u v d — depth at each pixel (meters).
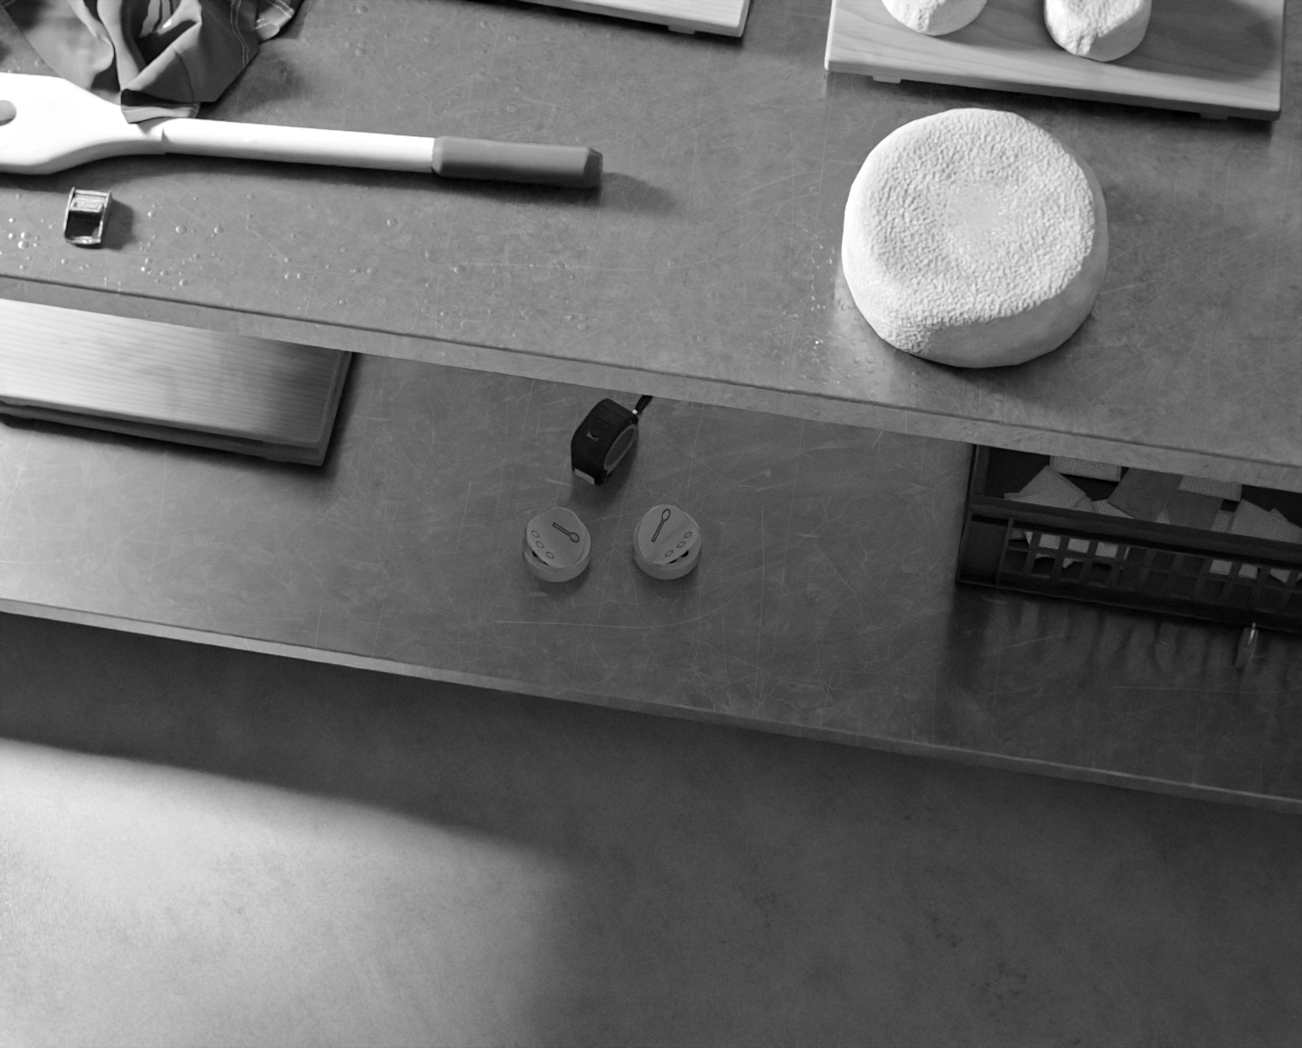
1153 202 2.381
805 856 3.073
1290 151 2.402
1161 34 2.417
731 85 2.431
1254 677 2.898
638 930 3.038
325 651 2.915
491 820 3.092
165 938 3.035
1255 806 2.865
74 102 2.393
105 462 3.006
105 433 3.020
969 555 2.897
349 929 3.039
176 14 2.412
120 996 3.008
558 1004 3.004
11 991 3.010
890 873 3.065
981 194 2.299
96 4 2.437
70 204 2.362
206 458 3.007
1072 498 2.960
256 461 3.006
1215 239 2.365
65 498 2.988
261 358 2.989
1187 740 2.869
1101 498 2.972
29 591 2.942
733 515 2.978
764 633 2.920
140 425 2.990
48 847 3.079
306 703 3.150
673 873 3.065
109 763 3.120
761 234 2.368
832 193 2.385
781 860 3.071
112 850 3.077
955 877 3.063
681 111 2.420
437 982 3.014
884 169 2.309
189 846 3.079
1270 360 2.316
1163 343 2.323
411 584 2.945
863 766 3.117
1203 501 2.967
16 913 3.047
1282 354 2.319
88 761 3.121
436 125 2.415
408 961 3.024
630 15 2.438
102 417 2.994
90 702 3.151
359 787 3.108
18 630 3.188
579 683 2.897
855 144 2.406
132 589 2.943
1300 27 2.456
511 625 2.925
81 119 2.385
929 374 2.311
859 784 3.108
